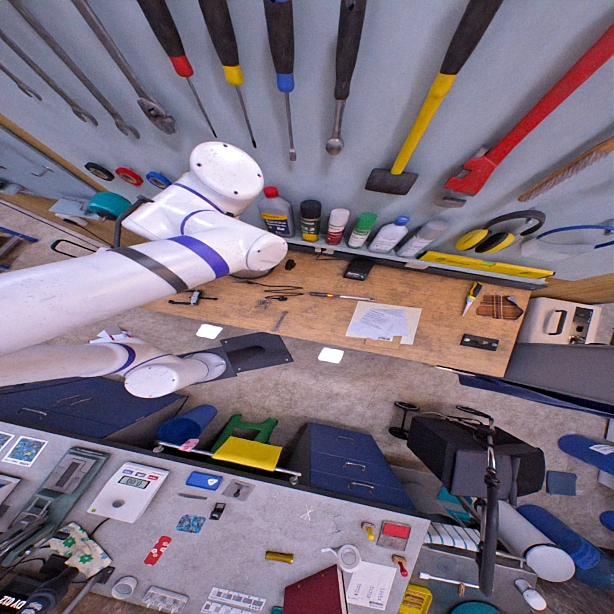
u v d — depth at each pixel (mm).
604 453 1305
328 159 445
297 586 707
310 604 648
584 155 322
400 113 333
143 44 307
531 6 215
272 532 757
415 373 1651
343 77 282
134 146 513
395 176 420
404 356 857
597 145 308
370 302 916
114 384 1472
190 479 797
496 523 562
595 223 480
